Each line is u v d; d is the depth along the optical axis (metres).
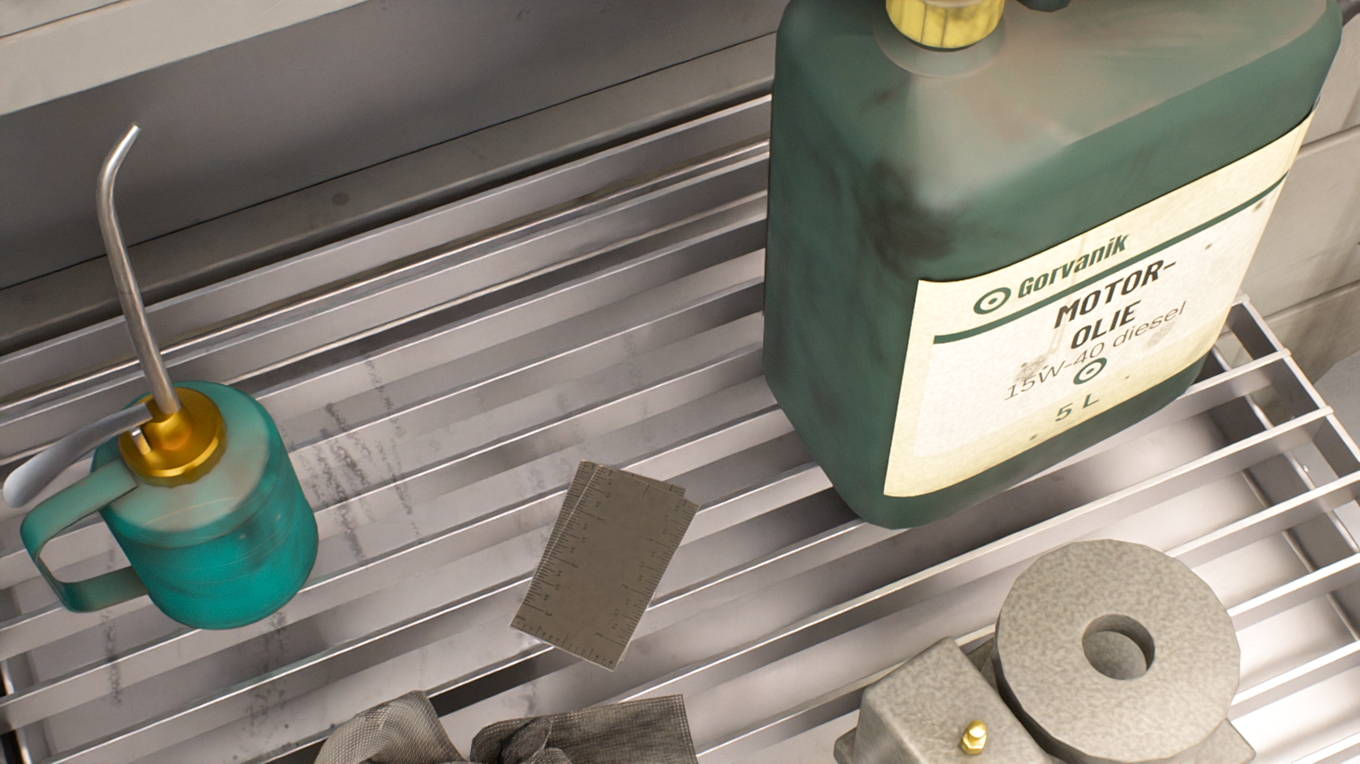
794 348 0.764
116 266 0.615
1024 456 0.774
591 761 0.735
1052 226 0.621
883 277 0.642
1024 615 0.669
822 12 0.625
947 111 0.593
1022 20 0.610
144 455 0.696
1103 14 0.615
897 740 0.646
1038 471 0.797
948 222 0.598
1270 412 1.726
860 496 0.774
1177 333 0.751
